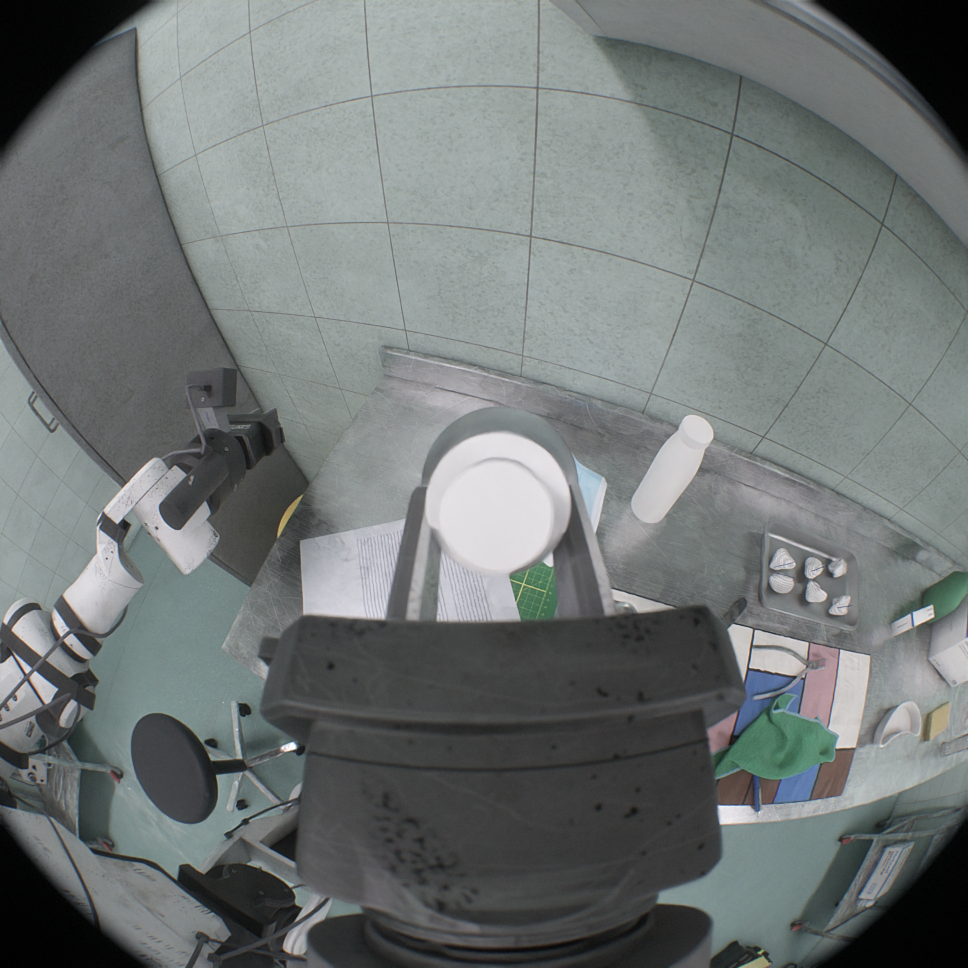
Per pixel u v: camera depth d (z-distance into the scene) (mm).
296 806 454
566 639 76
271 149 363
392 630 78
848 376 349
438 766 59
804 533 499
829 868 483
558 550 126
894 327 249
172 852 676
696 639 73
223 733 1077
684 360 476
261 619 480
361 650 74
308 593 502
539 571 517
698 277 371
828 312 305
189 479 321
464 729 64
